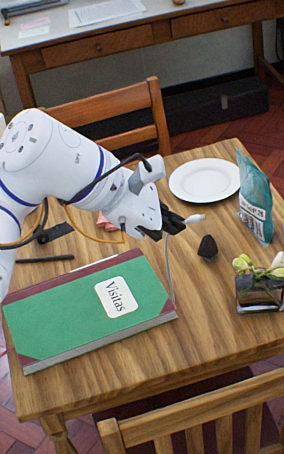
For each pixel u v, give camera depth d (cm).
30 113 95.4
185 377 140.3
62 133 95.9
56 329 140.3
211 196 169.5
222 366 141.4
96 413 160.0
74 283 150.3
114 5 281.5
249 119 336.0
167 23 273.6
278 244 154.7
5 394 225.1
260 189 146.3
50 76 339.0
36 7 289.1
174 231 116.9
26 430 212.7
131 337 139.5
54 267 159.5
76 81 343.9
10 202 98.4
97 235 166.4
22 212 100.5
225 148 187.5
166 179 180.2
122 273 150.6
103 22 269.2
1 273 89.1
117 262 153.6
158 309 140.7
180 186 174.7
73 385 131.9
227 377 162.8
